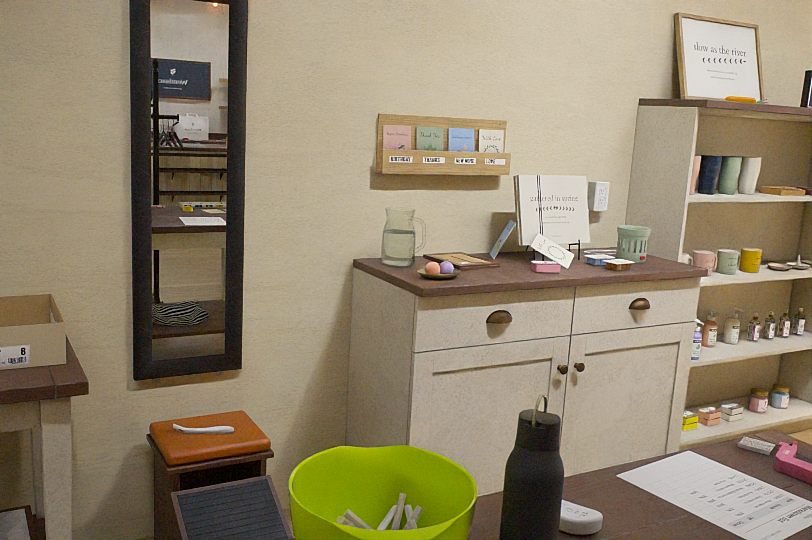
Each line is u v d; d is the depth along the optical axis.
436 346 2.466
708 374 3.826
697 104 3.022
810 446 1.592
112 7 2.249
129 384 2.481
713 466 1.469
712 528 1.241
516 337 2.616
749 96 3.468
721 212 3.645
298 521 0.957
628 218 3.358
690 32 3.308
